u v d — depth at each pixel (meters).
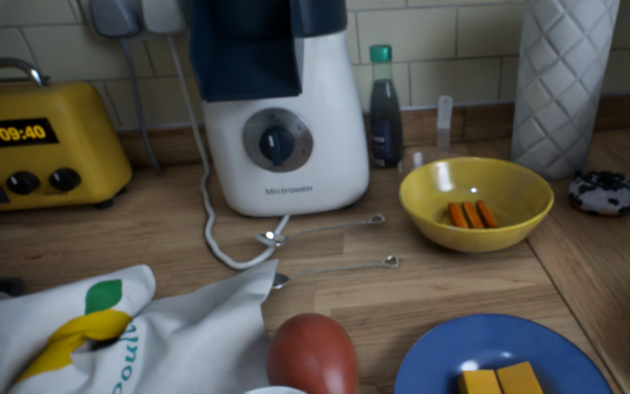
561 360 0.288
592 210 0.472
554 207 0.497
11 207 0.502
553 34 0.471
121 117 0.610
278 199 0.468
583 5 0.447
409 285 0.384
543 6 0.466
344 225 0.459
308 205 0.479
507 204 0.476
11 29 0.536
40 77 0.467
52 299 0.281
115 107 0.602
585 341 0.321
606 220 0.469
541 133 0.532
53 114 0.452
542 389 0.277
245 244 0.451
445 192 0.496
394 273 0.400
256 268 0.371
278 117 0.420
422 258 0.419
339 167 0.465
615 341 0.320
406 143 0.679
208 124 0.435
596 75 0.494
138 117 0.562
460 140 0.689
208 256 0.434
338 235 0.460
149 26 0.527
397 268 0.407
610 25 0.471
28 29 0.538
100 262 0.431
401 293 0.375
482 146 0.671
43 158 0.474
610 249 0.422
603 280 0.381
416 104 0.658
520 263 0.407
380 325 0.342
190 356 0.276
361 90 0.635
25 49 0.550
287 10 0.381
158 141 0.625
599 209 0.466
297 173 0.455
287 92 0.351
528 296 0.366
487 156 0.635
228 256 0.433
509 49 0.632
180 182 0.592
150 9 0.517
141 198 0.553
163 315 0.298
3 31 0.536
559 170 0.551
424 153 0.610
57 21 0.538
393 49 0.610
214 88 0.350
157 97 0.602
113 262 0.431
